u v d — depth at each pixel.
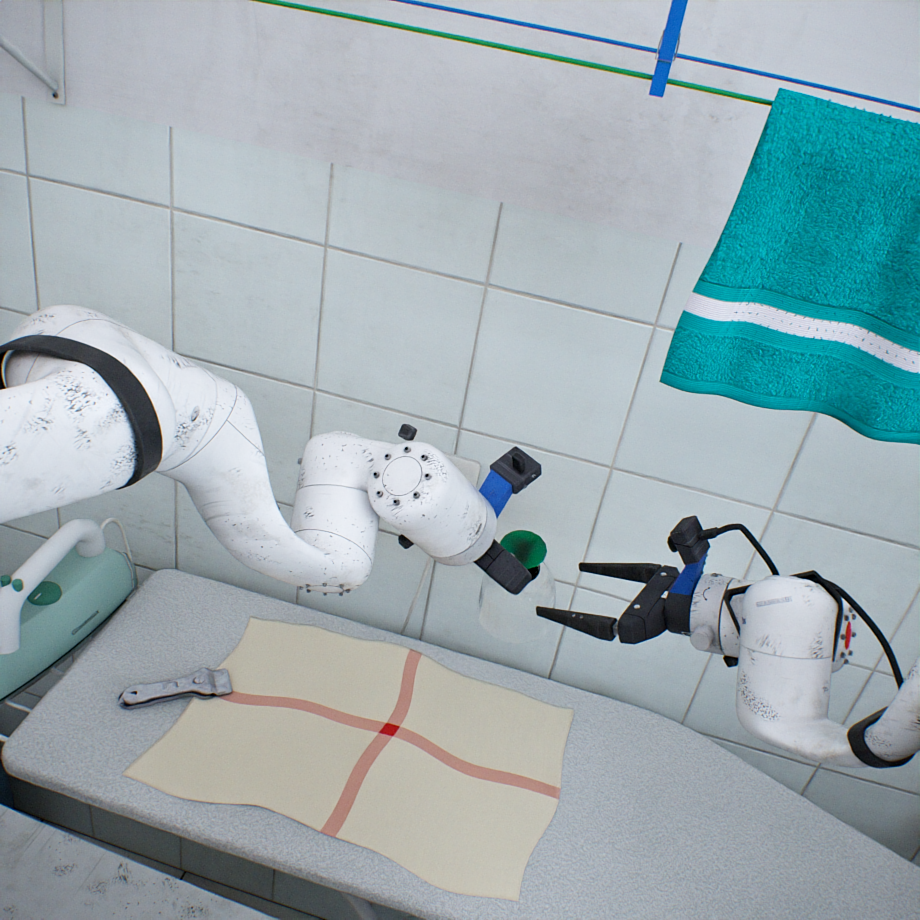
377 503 0.739
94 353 0.536
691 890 1.020
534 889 0.993
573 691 1.248
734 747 1.324
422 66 0.959
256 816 1.017
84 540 1.219
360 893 0.973
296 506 0.769
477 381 1.128
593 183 0.976
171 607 1.267
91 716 1.094
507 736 1.164
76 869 0.896
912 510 1.071
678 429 1.093
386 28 0.949
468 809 1.066
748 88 0.893
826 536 1.116
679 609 0.881
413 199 1.032
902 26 0.831
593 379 1.088
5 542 1.492
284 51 0.986
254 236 1.104
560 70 0.928
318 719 1.141
